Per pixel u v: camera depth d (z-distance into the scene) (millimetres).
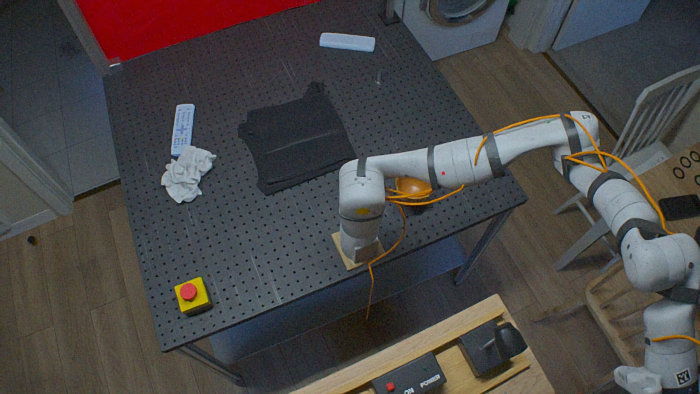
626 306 1464
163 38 1510
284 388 1763
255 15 1598
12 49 2668
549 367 1803
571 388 1760
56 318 1866
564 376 1784
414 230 1224
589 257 2039
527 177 2241
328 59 1516
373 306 1928
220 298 1128
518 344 794
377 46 1549
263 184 1282
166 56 1522
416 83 1471
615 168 1732
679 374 540
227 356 1602
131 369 1778
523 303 1936
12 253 2005
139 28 1436
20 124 2373
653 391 528
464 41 2545
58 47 2664
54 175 2025
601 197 681
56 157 2267
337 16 1621
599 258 2036
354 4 1654
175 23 1483
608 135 2378
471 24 2440
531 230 2103
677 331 542
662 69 2644
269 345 1624
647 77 2603
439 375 897
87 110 2417
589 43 2724
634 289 1493
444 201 1266
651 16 2896
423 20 2256
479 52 2650
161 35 1497
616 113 2455
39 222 2061
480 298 1947
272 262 1176
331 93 1445
